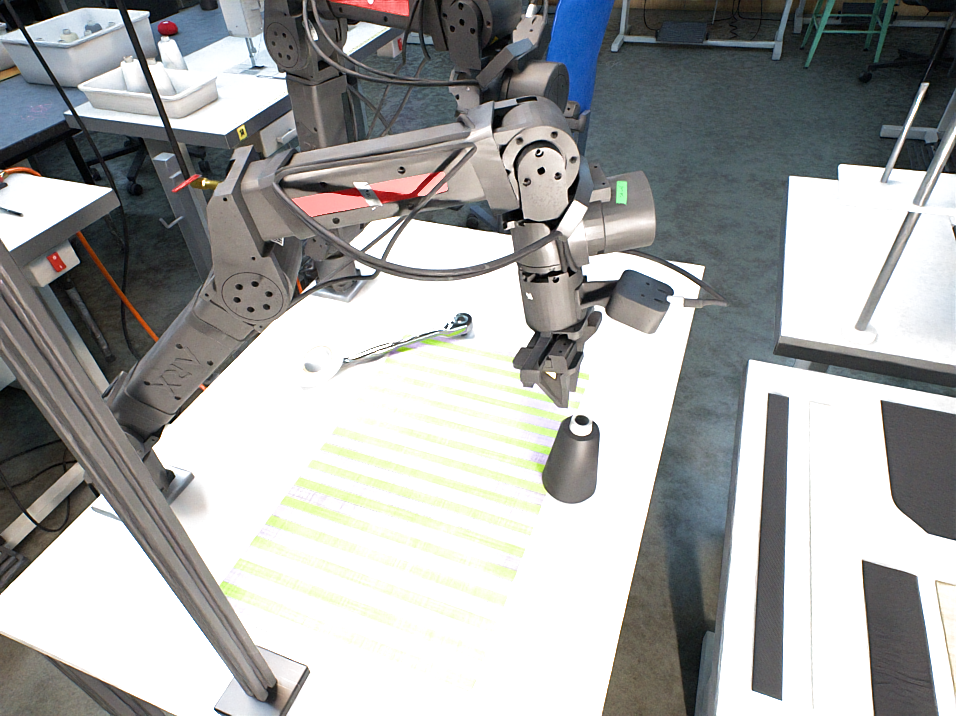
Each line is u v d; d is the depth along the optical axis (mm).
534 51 654
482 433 789
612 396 829
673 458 1738
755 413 828
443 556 665
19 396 2052
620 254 1075
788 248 1106
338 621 619
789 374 878
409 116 3649
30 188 1422
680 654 1354
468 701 560
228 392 870
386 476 747
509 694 565
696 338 2102
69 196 1385
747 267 2385
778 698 574
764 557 675
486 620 612
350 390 861
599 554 661
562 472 674
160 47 1866
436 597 632
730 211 2692
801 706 570
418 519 700
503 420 803
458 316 925
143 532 386
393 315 980
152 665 600
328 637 608
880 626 617
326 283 558
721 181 2891
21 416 1984
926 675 583
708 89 3719
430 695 565
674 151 3143
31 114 1818
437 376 869
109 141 3569
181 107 1677
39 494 1755
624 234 517
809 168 2937
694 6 4904
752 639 615
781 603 638
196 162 3316
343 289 1011
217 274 506
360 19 695
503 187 481
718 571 1488
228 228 480
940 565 663
